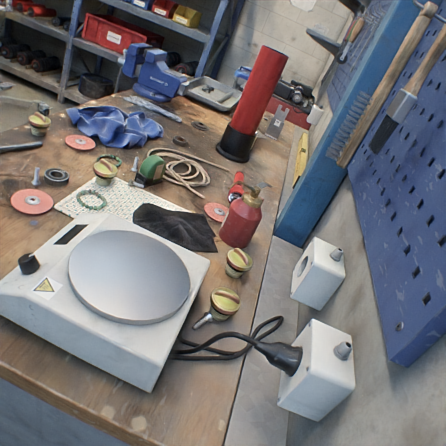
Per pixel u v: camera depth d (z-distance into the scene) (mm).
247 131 1108
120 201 727
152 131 1051
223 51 3147
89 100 3046
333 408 371
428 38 533
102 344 391
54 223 605
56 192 675
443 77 417
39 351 413
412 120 466
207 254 705
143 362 389
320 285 537
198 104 1525
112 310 408
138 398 417
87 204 676
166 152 1009
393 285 335
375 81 658
